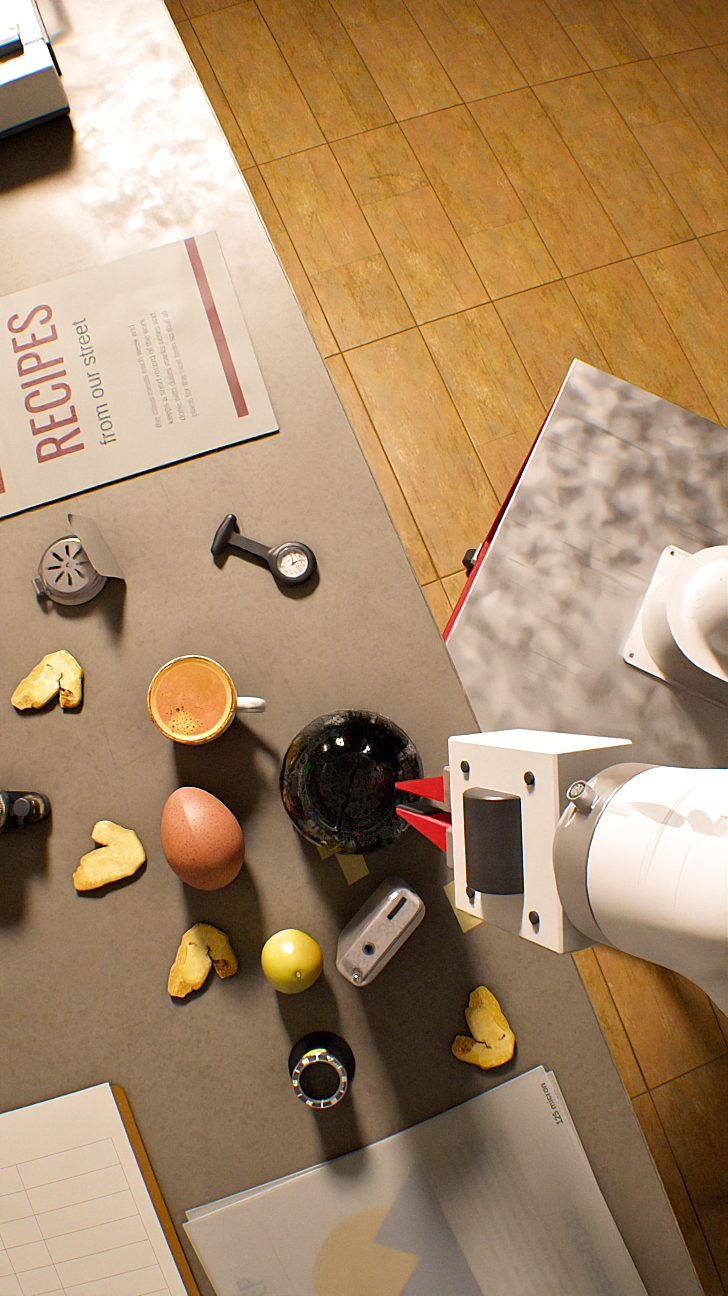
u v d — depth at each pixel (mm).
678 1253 599
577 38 1842
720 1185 1427
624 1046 1473
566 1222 602
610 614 825
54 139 764
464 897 429
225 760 665
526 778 374
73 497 701
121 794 661
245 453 707
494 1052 623
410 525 1634
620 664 817
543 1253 598
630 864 298
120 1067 626
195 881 603
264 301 731
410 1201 606
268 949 608
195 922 645
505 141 1785
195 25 1848
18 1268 594
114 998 635
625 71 1825
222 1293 593
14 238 745
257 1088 624
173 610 685
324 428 711
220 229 744
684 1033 1475
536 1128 615
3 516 697
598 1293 592
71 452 705
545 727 807
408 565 691
